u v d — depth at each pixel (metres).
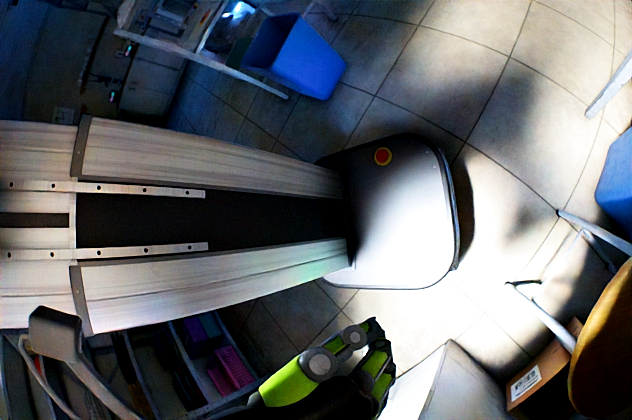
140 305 0.198
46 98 1.266
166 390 0.928
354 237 0.596
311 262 0.465
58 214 0.131
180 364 1.003
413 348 0.708
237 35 1.200
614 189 0.234
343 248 0.573
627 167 0.181
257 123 1.254
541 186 0.473
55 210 0.129
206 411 0.753
